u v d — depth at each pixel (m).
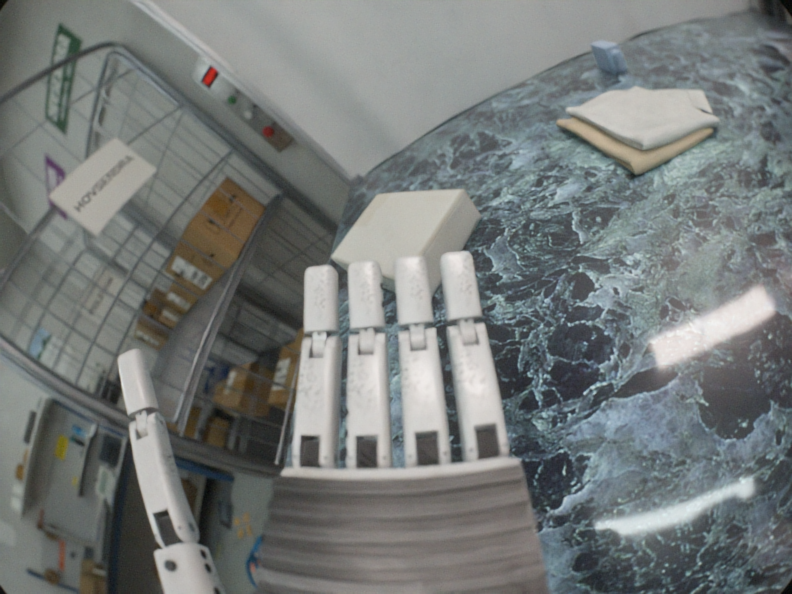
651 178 0.178
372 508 0.061
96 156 0.332
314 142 0.554
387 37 0.390
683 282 0.132
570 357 0.171
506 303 0.229
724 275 0.108
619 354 0.148
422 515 0.058
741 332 0.088
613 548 0.087
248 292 1.329
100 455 1.119
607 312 0.166
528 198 0.271
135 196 0.863
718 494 0.060
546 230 0.237
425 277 0.115
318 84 0.464
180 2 0.257
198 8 0.283
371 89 0.473
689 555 0.052
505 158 0.331
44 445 0.900
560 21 0.308
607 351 0.154
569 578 0.091
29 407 0.892
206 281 0.739
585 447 0.134
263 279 1.291
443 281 0.117
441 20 0.351
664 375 0.120
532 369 0.186
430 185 0.413
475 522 0.056
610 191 0.206
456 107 0.501
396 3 0.330
